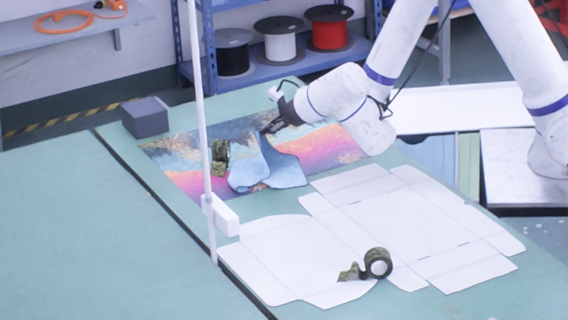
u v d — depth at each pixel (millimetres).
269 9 6202
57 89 5824
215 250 3204
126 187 3582
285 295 3051
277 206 3443
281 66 5971
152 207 3473
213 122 3929
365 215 3371
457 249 3195
